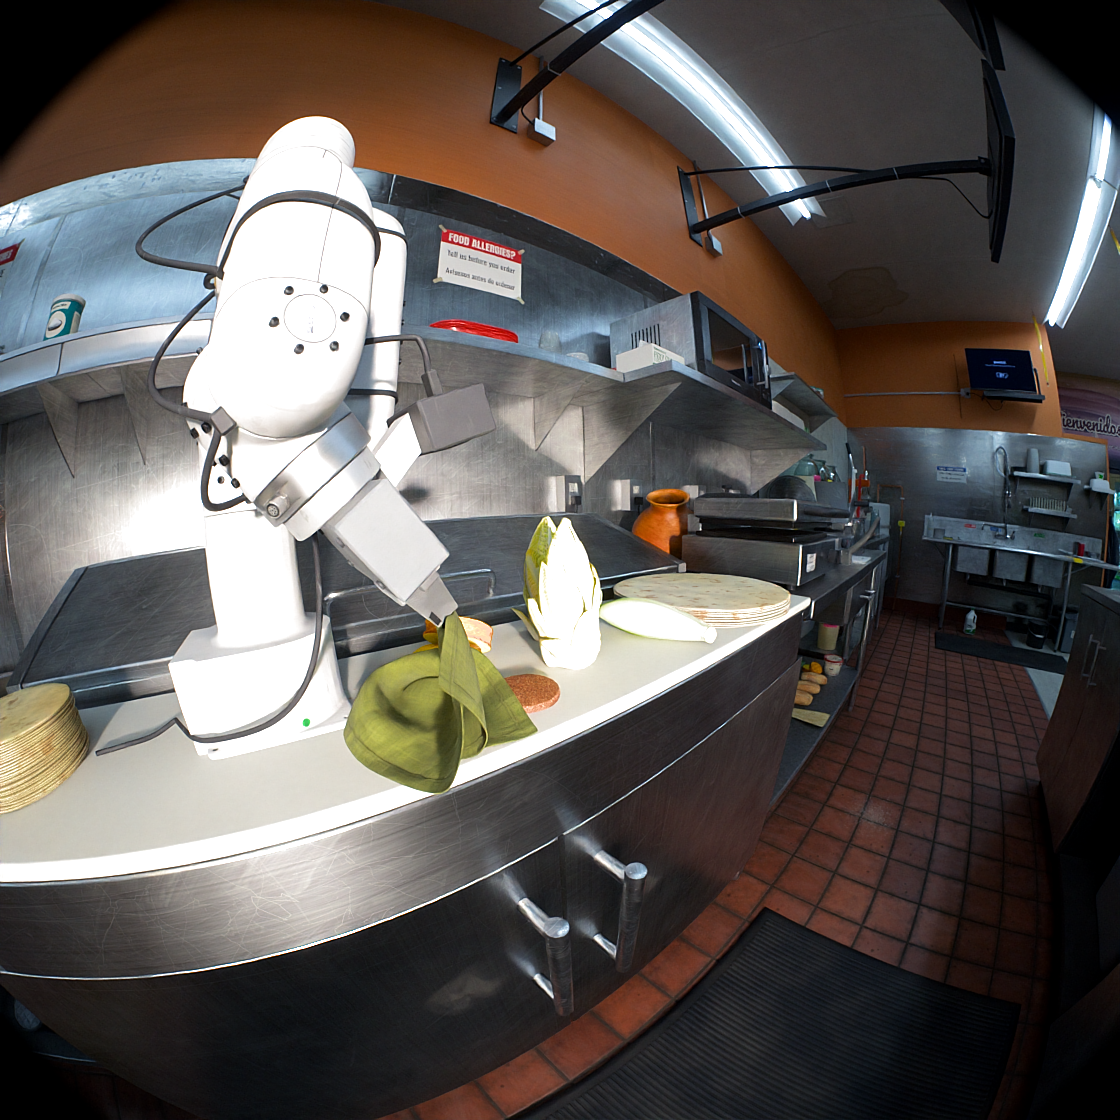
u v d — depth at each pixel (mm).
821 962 579
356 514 165
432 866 227
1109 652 447
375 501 170
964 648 2358
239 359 100
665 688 371
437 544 197
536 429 1139
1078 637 688
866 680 2148
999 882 529
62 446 313
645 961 527
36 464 290
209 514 213
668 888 492
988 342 2154
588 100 965
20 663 156
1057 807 516
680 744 410
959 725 1424
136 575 381
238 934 131
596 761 321
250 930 138
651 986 632
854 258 2113
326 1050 156
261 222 86
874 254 1952
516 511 1152
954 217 1083
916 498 3326
